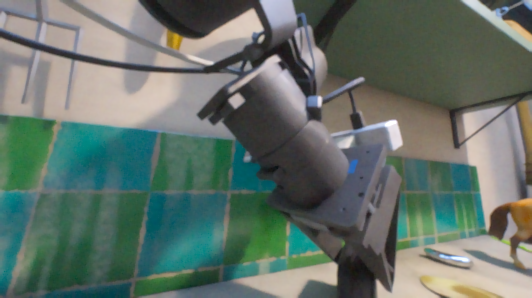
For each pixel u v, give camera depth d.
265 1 0.081
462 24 0.241
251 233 0.261
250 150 0.124
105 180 0.208
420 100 0.484
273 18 0.086
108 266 0.198
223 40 0.298
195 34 0.113
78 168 0.200
